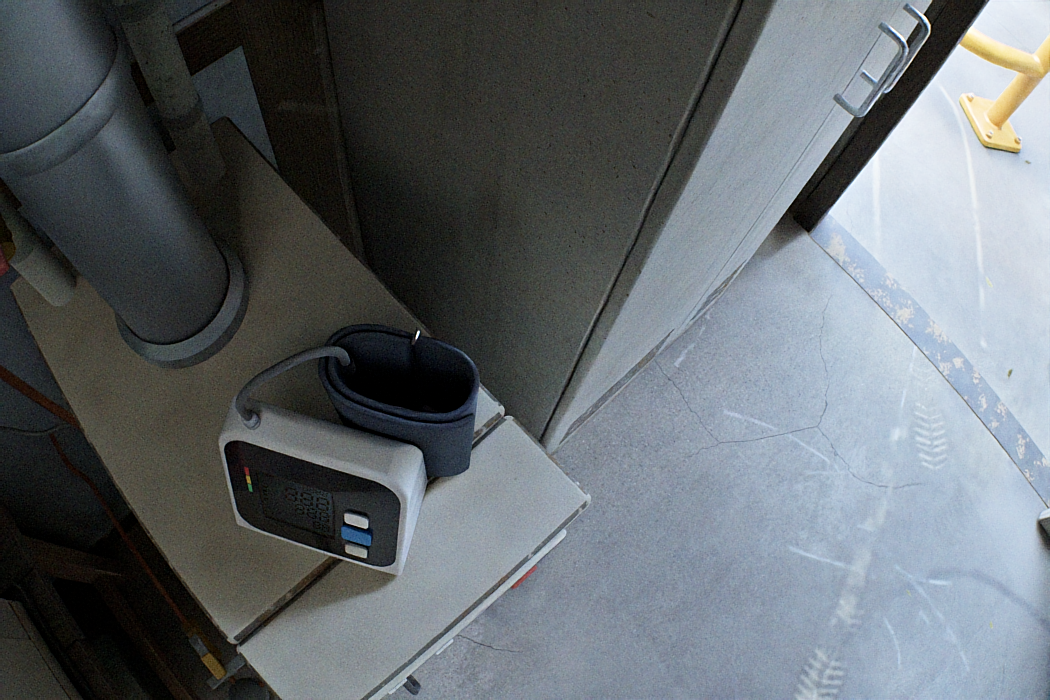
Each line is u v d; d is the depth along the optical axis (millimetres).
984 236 1812
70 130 294
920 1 629
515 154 622
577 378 878
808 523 1450
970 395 1601
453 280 979
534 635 1323
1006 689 1321
